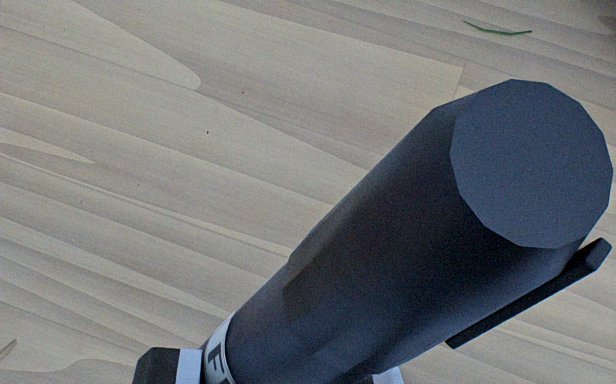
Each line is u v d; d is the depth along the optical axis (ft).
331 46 1.597
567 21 1.637
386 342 0.477
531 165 0.390
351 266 0.454
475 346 1.431
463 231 0.391
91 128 1.524
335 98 1.563
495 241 0.387
